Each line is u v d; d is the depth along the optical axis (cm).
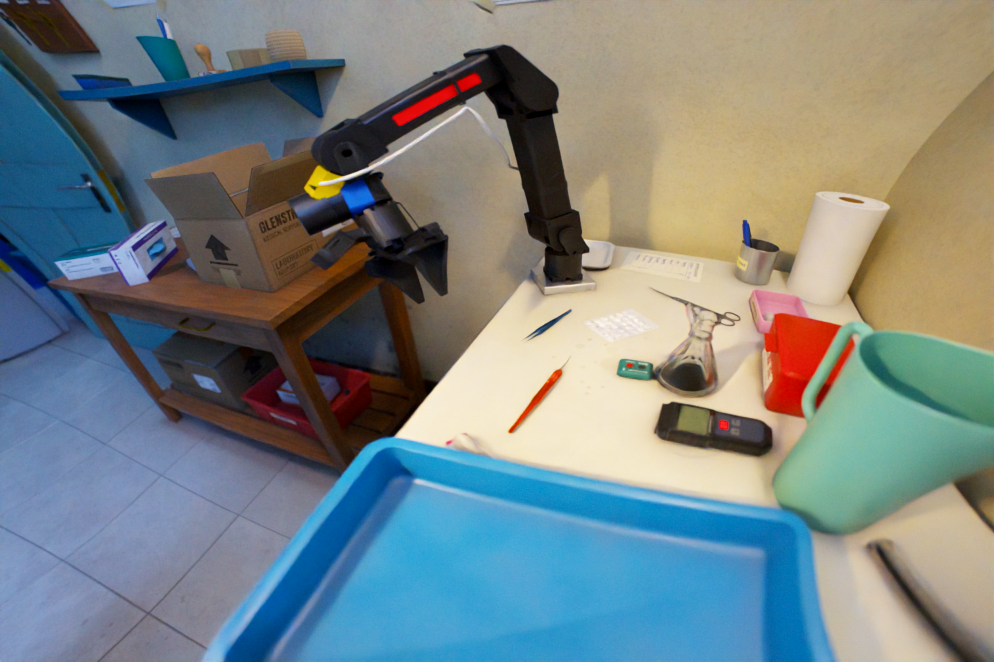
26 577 106.4
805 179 71.0
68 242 160.8
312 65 76.4
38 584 104.5
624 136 79.1
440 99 47.3
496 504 42.2
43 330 218.2
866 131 61.9
